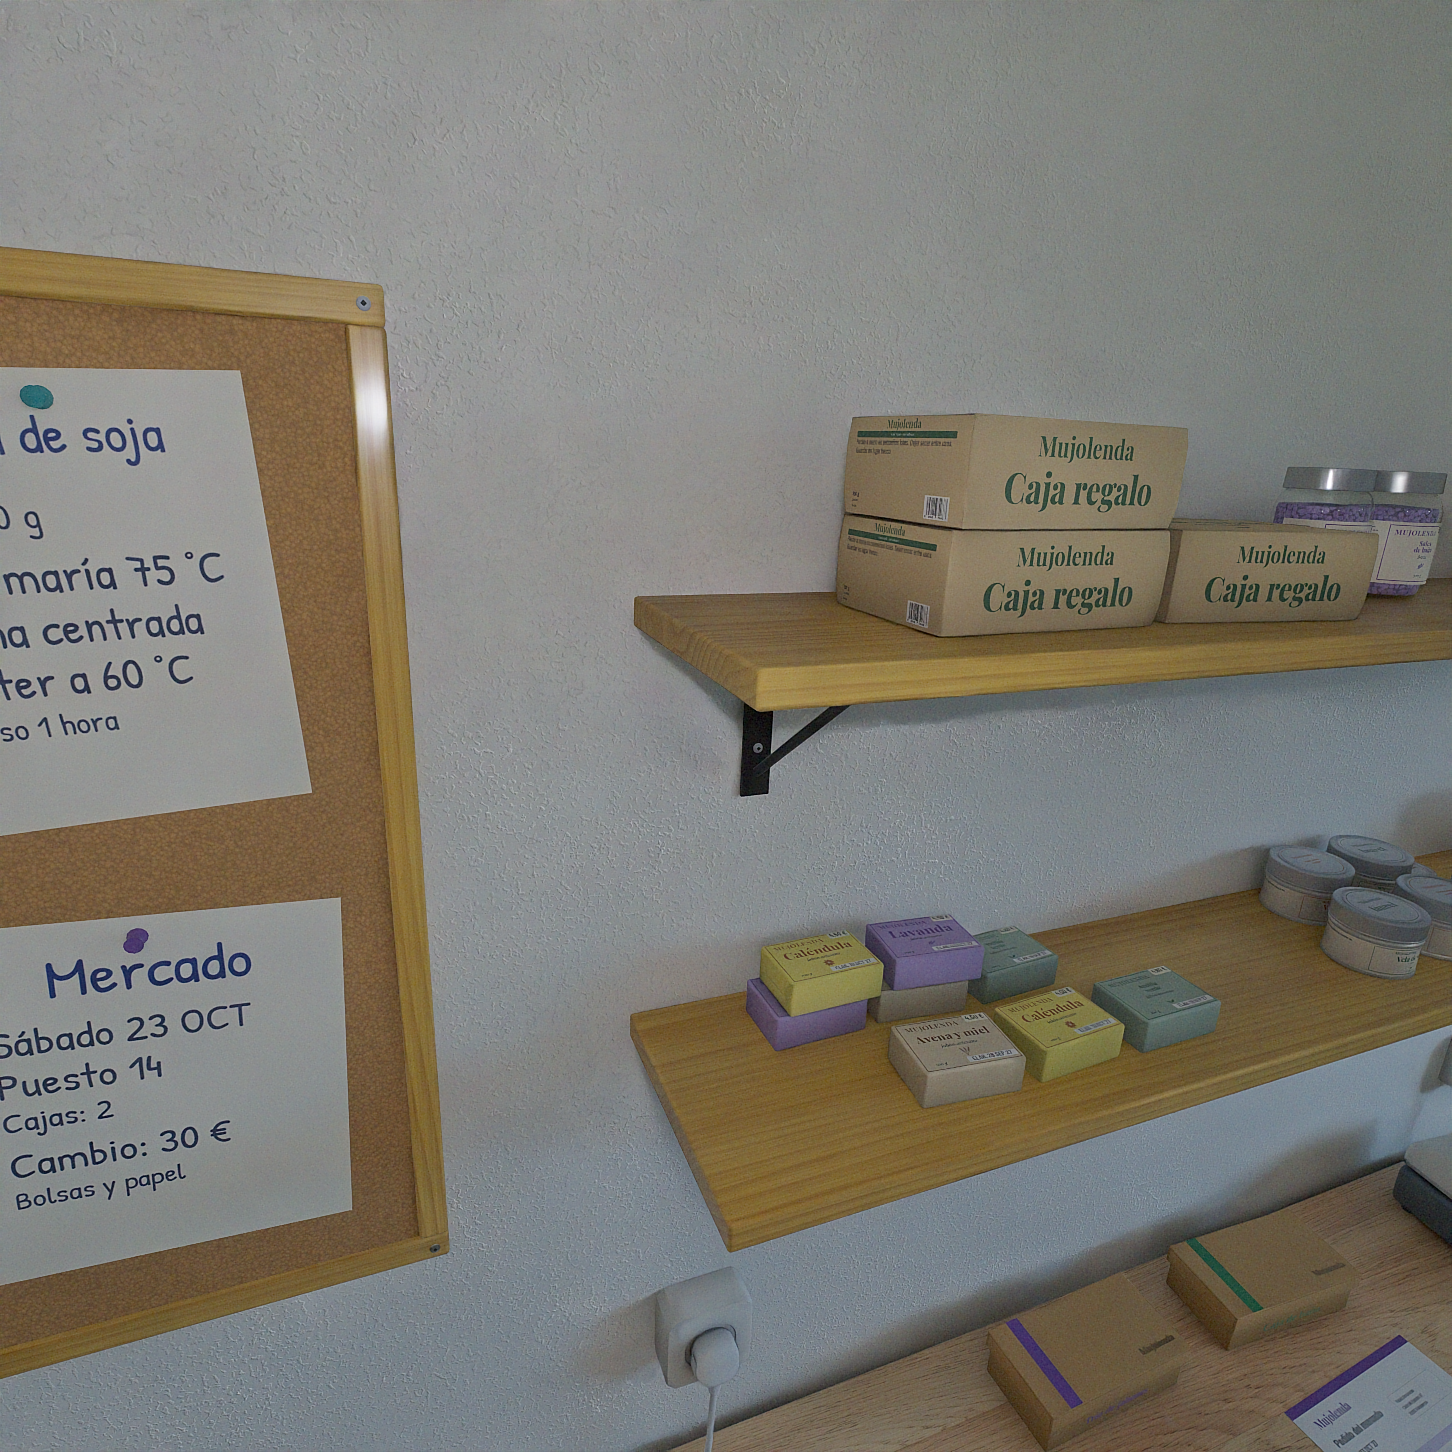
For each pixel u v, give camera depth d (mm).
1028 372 678
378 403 506
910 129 590
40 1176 567
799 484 635
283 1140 622
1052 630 541
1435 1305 1048
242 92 457
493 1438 796
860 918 777
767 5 536
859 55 564
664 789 667
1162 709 840
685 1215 803
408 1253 684
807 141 568
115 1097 570
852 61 564
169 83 445
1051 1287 1059
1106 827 859
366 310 490
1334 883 881
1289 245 735
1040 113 621
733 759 682
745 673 435
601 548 596
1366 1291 1062
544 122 511
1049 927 871
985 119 607
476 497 557
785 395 612
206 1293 636
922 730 741
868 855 759
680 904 703
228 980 575
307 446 504
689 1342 801
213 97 453
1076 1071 667
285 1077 609
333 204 485
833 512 652
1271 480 805
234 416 486
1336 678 922
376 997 618
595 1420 838
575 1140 733
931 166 603
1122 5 620
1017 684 481
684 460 599
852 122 575
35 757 498
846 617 563
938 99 591
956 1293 991
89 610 487
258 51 454
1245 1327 972
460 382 534
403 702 561
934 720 743
